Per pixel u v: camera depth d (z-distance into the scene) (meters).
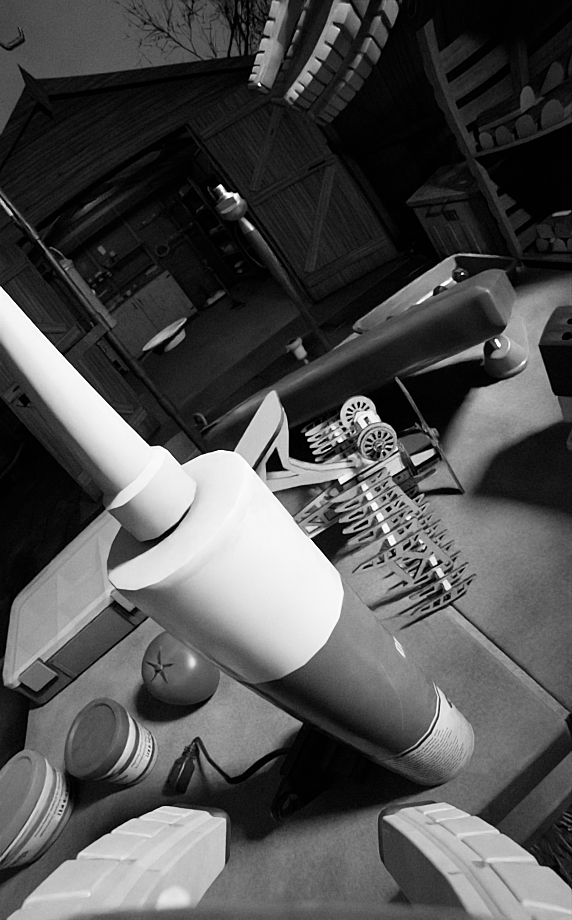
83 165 2.773
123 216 5.998
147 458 0.110
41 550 3.308
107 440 0.103
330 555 0.400
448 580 0.303
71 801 0.317
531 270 0.566
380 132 3.206
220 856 0.097
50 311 3.011
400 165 3.378
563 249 1.965
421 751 0.173
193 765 0.295
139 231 6.174
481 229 2.412
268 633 0.116
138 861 0.076
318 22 0.321
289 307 4.191
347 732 0.150
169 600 0.105
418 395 0.502
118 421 0.107
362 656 0.138
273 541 0.115
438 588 0.305
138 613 0.465
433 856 0.078
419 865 0.081
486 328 0.326
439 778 0.198
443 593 0.291
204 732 0.320
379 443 0.325
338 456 0.390
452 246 2.795
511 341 0.422
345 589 0.141
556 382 0.290
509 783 0.189
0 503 5.795
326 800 0.231
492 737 0.210
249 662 0.120
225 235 6.668
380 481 0.333
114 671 0.435
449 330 0.342
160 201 6.079
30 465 6.243
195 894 0.084
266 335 3.907
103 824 0.292
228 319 5.255
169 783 0.282
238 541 0.107
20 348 0.090
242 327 4.587
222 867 0.098
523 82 1.881
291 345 2.263
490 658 0.249
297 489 0.501
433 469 0.371
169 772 0.303
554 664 0.219
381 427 0.322
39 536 3.584
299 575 0.120
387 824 0.099
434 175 2.757
